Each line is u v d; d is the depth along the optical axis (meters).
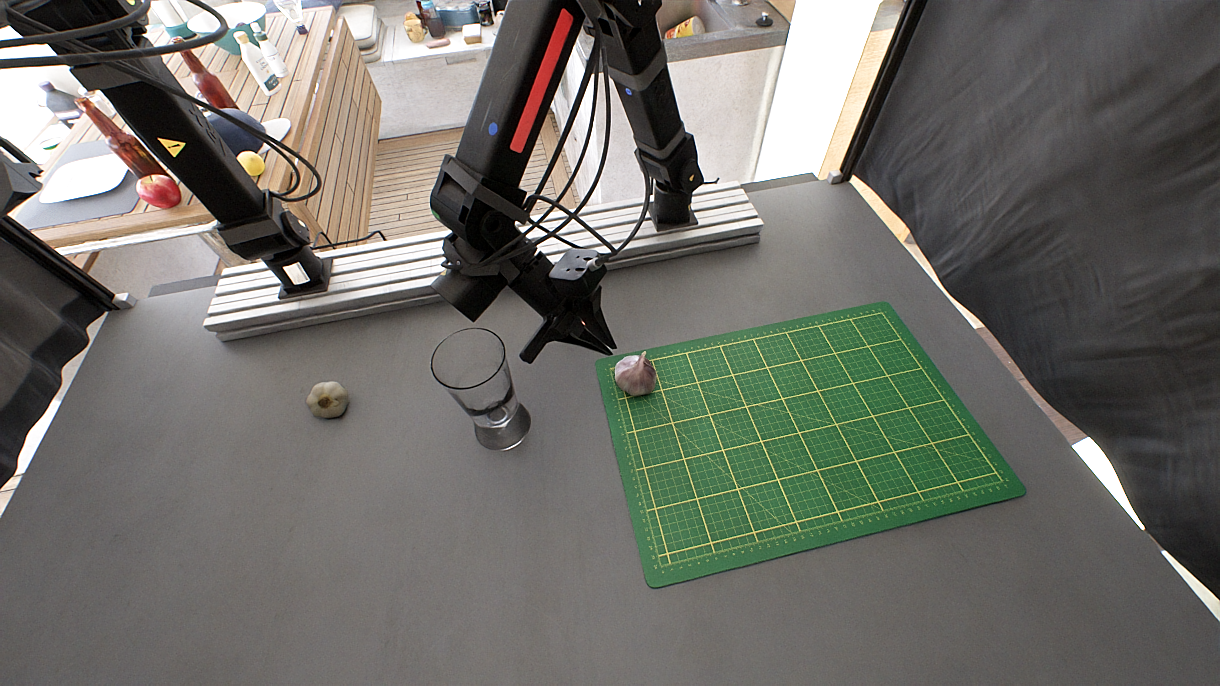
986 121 0.626
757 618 0.483
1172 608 0.474
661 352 0.673
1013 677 0.447
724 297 0.731
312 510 0.564
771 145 1.412
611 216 0.789
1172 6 0.420
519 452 0.597
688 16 1.494
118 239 1.133
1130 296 0.498
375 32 2.374
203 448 0.616
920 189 0.762
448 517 0.553
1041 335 0.602
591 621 0.487
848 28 1.161
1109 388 0.538
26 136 2.759
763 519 0.536
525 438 0.607
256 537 0.548
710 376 0.647
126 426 0.639
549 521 0.546
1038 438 0.582
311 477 0.588
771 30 1.219
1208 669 0.445
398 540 0.540
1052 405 0.604
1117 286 0.510
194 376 0.683
